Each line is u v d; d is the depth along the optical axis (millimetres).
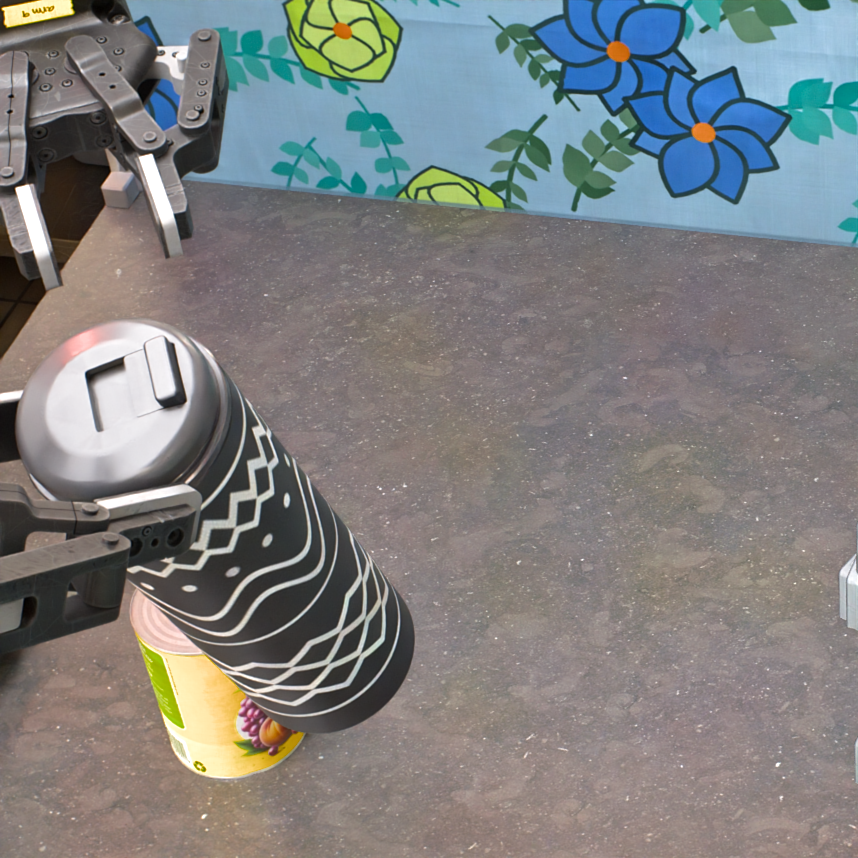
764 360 1467
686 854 1190
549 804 1218
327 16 1515
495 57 1506
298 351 1499
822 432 1416
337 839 1209
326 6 1509
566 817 1211
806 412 1430
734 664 1283
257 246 1582
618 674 1282
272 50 1545
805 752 1234
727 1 1436
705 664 1284
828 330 1485
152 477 718
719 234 1564
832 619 1303
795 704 1259
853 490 1378
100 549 668
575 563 1346
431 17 1496
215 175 1633
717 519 1366
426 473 1408
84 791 1242
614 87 1501
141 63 916
